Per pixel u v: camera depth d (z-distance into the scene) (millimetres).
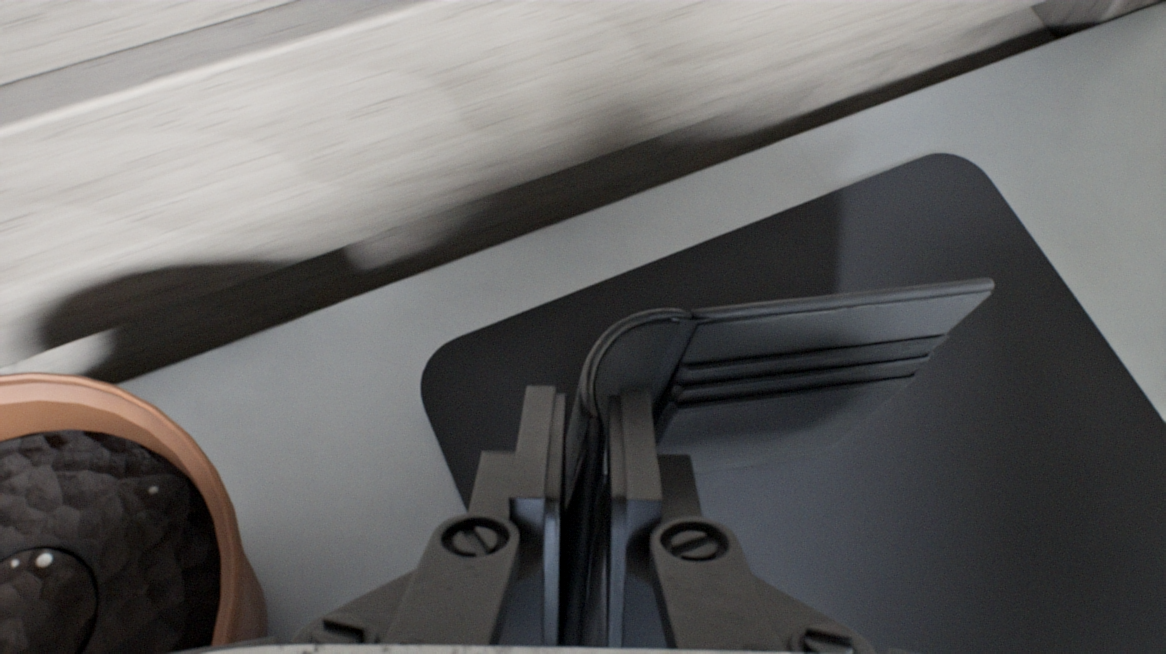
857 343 190
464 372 274
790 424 224
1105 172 331
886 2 302
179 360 297
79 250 231
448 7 214
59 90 193
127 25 179
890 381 204
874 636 253
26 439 196
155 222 235
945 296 174
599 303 287
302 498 259
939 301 175
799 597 255
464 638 105
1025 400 286
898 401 282
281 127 225
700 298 291
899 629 254
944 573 262
